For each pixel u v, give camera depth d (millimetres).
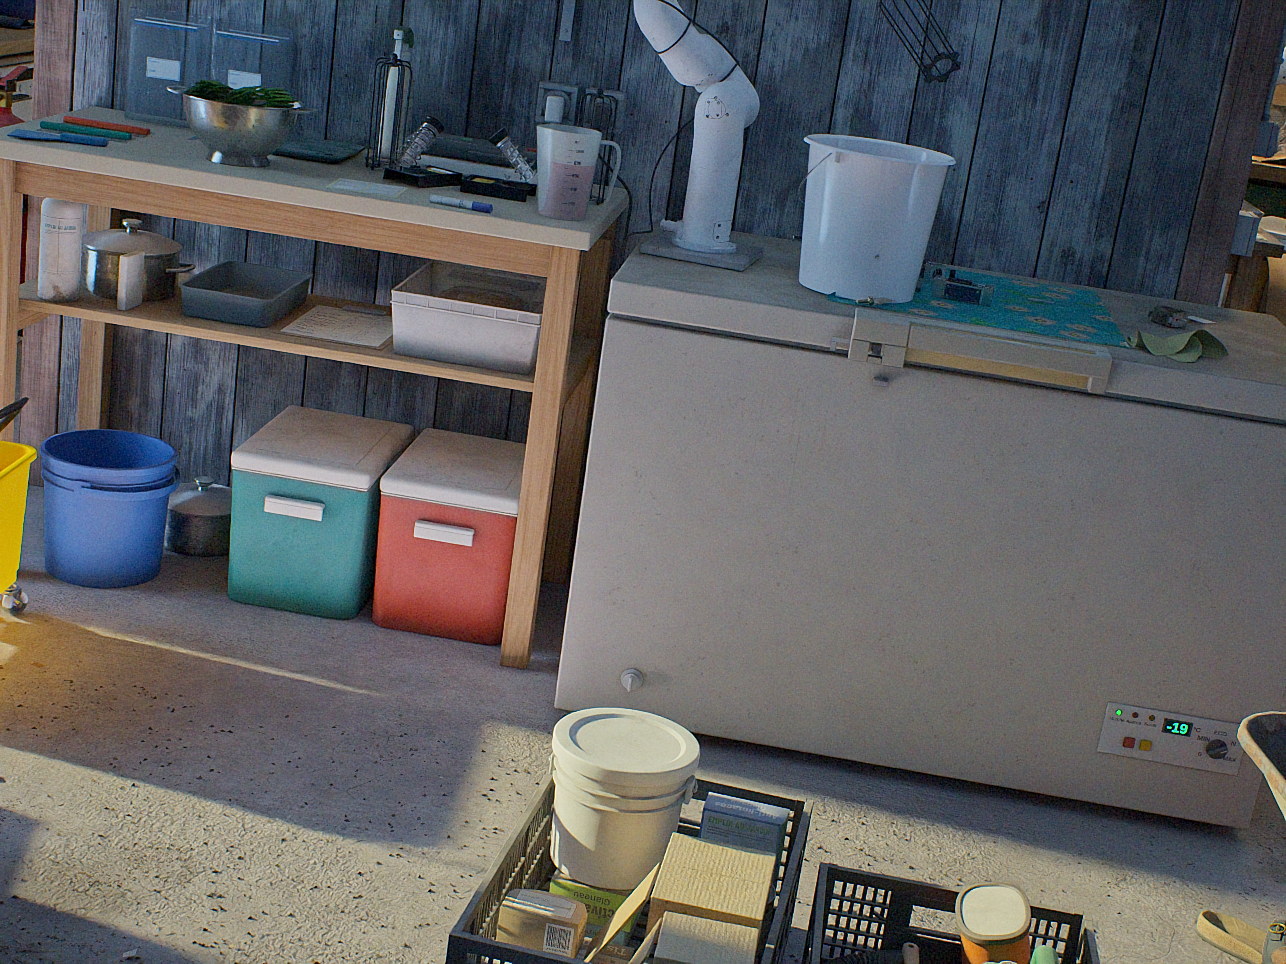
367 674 3637
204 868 2873
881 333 3209
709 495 3377
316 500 3797
